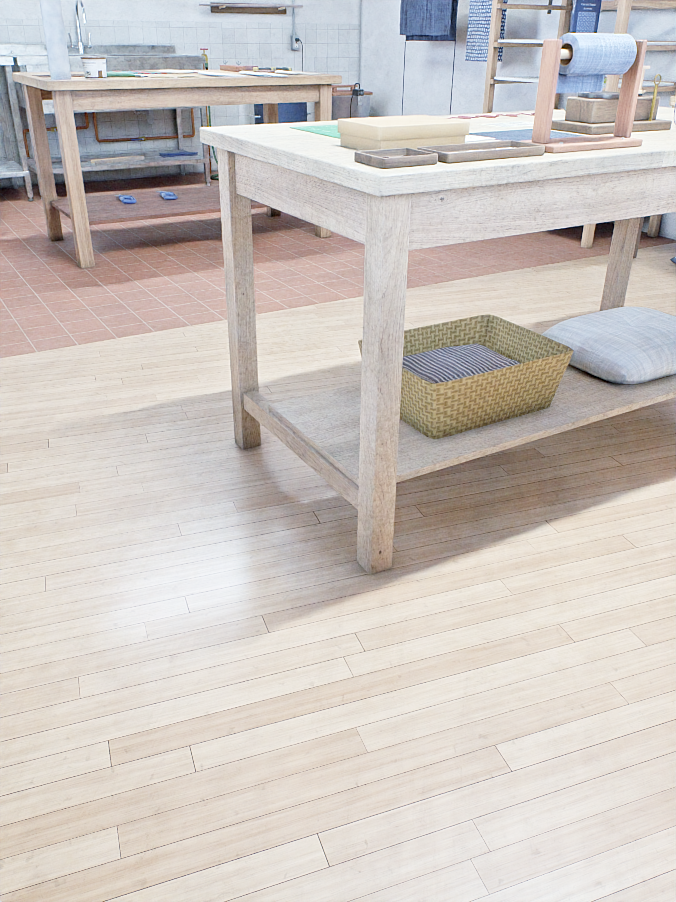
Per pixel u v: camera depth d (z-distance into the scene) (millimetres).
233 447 2267
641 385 2194
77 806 1217
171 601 1655
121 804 1221
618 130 1683
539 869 1133
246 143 1695
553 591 1697
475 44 5206
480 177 1403
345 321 3259
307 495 2037
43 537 1857
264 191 1786
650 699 1425
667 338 2220
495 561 1791
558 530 1906
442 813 1212
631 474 2152
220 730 1351
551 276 3894
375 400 1538
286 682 1452
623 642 1557
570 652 1531
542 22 5079
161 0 5888
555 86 1516
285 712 1389
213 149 6355
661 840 1176
